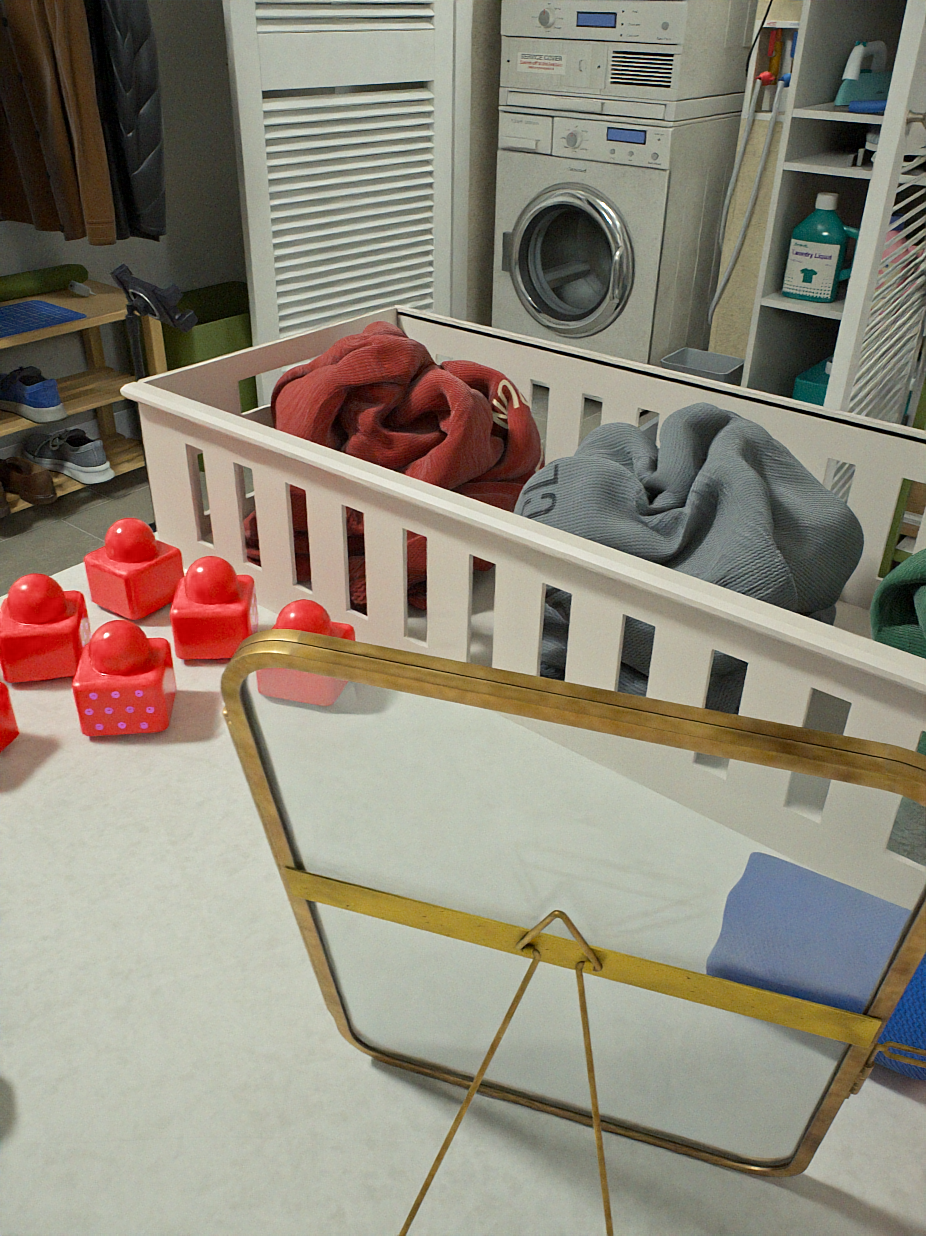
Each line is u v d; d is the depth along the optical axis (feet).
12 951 1.454
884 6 9.183
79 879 1.572
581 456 1.898
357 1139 1.226
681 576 1.531
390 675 0.738
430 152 9.669
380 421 2.300
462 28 9.462
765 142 9.536
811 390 9.521
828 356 11.149
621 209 9.906
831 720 1.922
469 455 2.193
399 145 9.370
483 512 1.707
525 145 10.170
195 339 8.715
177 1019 1.363
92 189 6.923
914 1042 1.218
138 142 7.074
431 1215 1.151
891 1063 1.242
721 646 1.534
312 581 2.111
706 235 10.464
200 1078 1.291
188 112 9.207
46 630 1.941
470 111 10.230
